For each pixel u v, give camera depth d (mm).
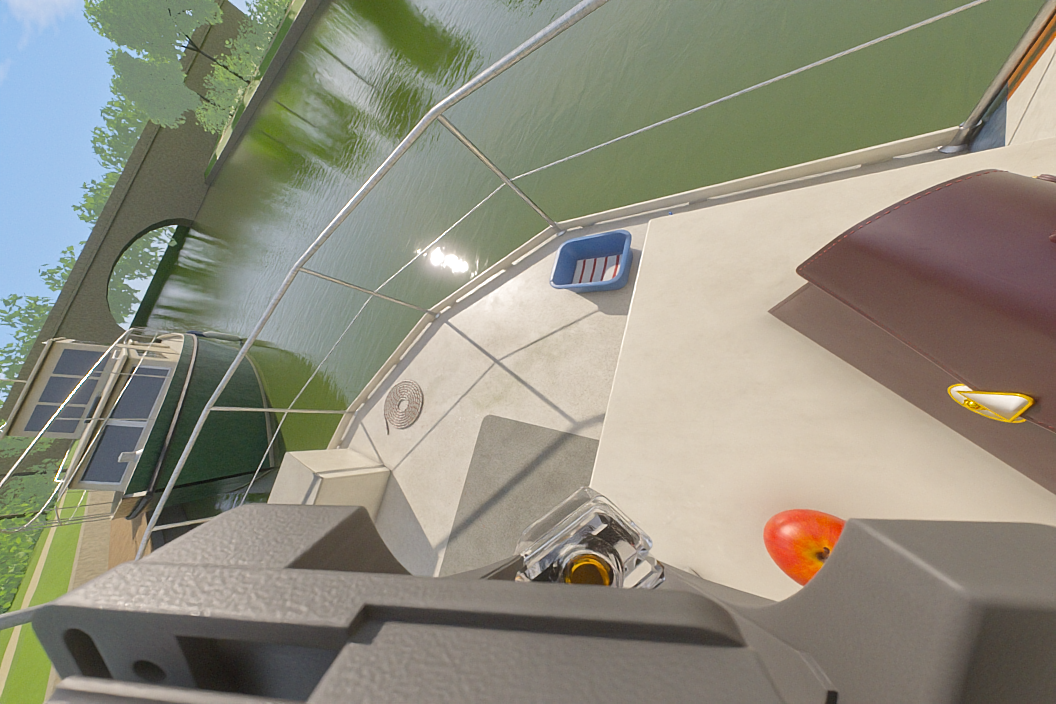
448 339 1805
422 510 1549
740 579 267
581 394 1219
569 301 1376
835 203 301
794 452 270
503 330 1564
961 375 163
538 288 1505
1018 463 187
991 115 703
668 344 356
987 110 722
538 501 1200
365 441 2018
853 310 187
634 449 346
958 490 216
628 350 381
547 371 1342
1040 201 123
